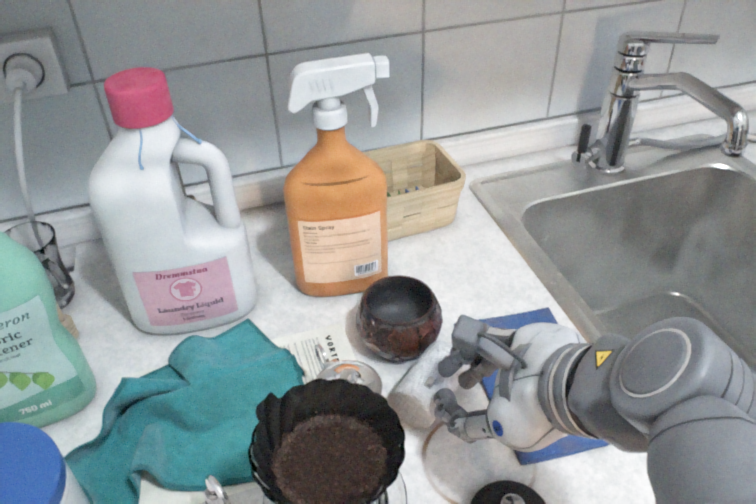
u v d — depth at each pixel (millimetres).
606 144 889
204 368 621
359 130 873
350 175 646
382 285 681
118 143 572
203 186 840
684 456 273
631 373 333
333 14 764
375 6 774
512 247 799
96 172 587
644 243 987
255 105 805
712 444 268
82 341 695
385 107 863
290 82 595
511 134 932
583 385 369
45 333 557
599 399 354
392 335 624
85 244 826
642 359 332
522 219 860
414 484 556
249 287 700
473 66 865
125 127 556
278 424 419
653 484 287
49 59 666
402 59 828
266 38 757
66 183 790
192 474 565
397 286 689
